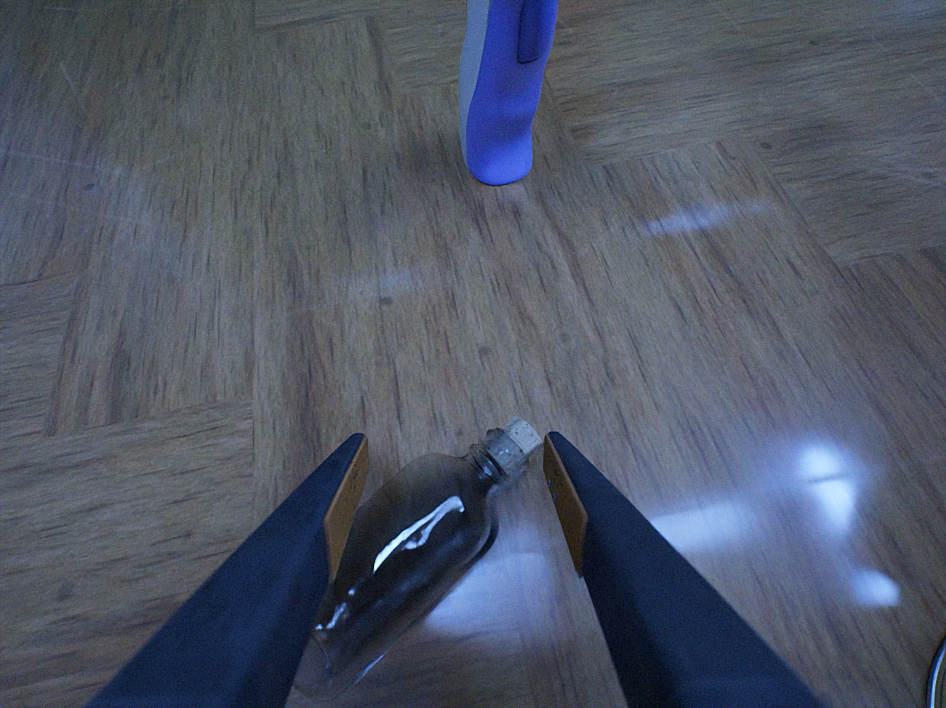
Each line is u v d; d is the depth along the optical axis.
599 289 0.211
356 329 0.209
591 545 0.107
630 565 0.092
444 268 0.221
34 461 0.189
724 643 0.074
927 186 0.228
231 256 0.231
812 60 0.275
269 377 0.200
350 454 0.140
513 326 0.205
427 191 0.244
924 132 0.244
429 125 0.267
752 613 0.152
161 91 0.295
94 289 0.227
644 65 0.281
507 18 0.158
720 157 0.244
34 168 0.268
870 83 0.263
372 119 0.272
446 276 0.219
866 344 0.193
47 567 0.170
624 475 0.174
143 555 0.170
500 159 0.232
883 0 0.298
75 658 0.157
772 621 0.151
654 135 0.254
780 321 0.199
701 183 0.237
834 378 0.187
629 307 0.206
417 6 0.323
